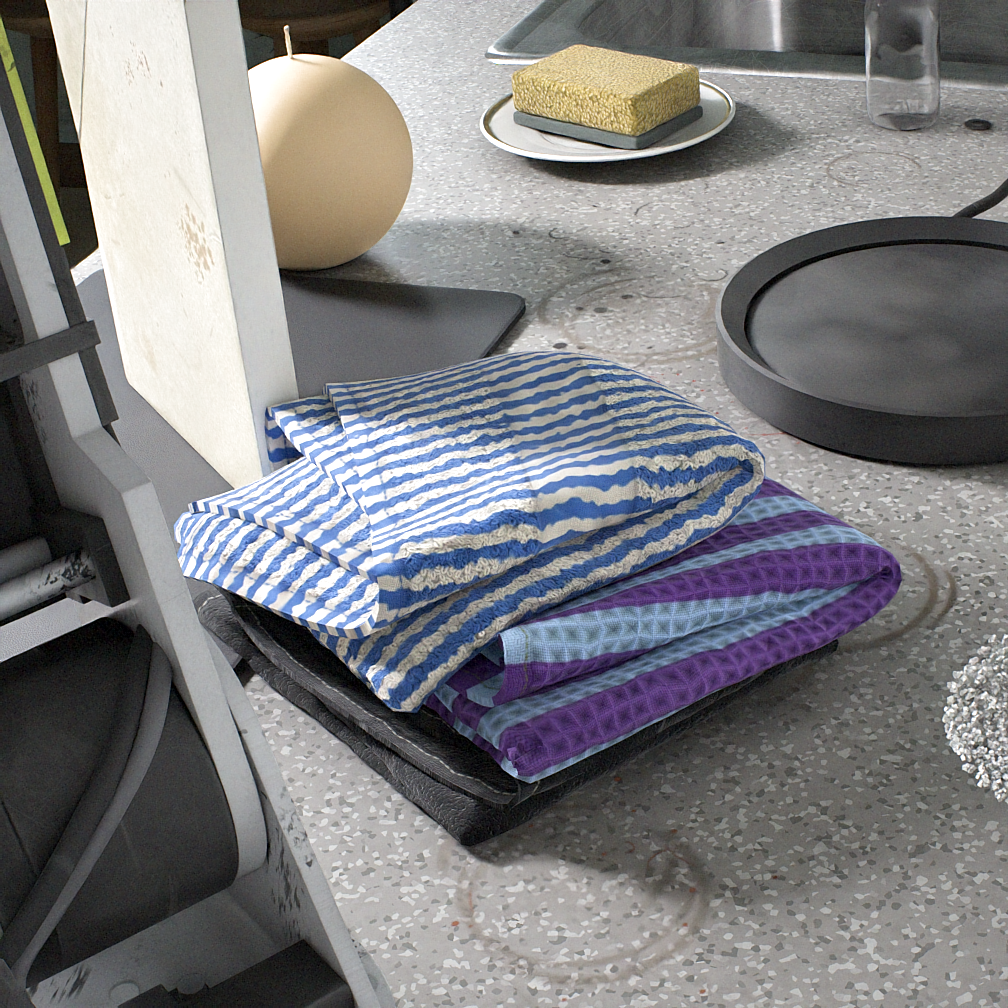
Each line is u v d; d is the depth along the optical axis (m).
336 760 0.591
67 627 0.659
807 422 0.722
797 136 1.000
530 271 0.882
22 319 0.338
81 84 0.728
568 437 0.612
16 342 0.353
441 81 1.123
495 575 0.578
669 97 0.982
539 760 0.541
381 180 0.865
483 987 0.503
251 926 0.387
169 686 0.337
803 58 1.100
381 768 0.580
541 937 0.517
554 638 0.551
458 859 0.547
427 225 0.939
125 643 0.348
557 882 0.535
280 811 0.347
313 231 0.862
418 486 0.602
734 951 0.506
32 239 0.331
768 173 0.960
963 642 0.613
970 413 0.692
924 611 0.629
